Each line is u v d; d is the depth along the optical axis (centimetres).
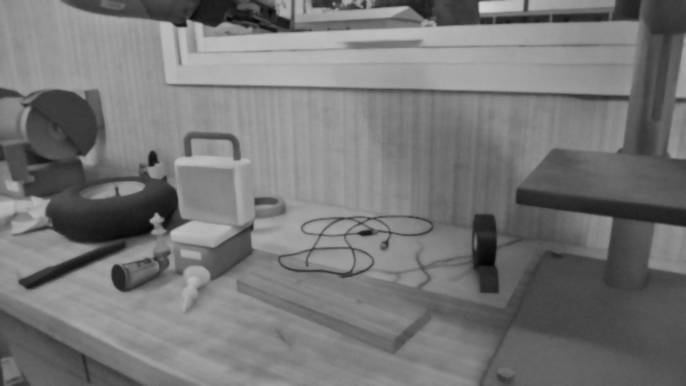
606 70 72.7
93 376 70.0
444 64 85.4
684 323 52.4
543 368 45.7
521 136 82.9
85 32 137.3
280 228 92.2
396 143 95.5
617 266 60.3
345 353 53.8
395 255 79.1
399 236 87.2
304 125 105.8
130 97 133.9
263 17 78.7
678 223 33.8
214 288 69.4
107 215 83.6
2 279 72.8
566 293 59.8
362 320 56.9
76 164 122.2
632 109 55.8
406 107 92.4
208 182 72.7
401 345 54.7
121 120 138.6
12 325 81.4
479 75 82.7
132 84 132.1
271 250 82.0
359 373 50.4
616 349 48.3
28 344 79.9
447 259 77.2
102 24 132.5
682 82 68.1
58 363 75.4
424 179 94.3
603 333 51.1
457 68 84.4
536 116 80.8
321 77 99.0
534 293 60.0
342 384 48.8
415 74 88.6
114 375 66.5
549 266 67.4
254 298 66.4
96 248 79.8
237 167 70.8
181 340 56.7
